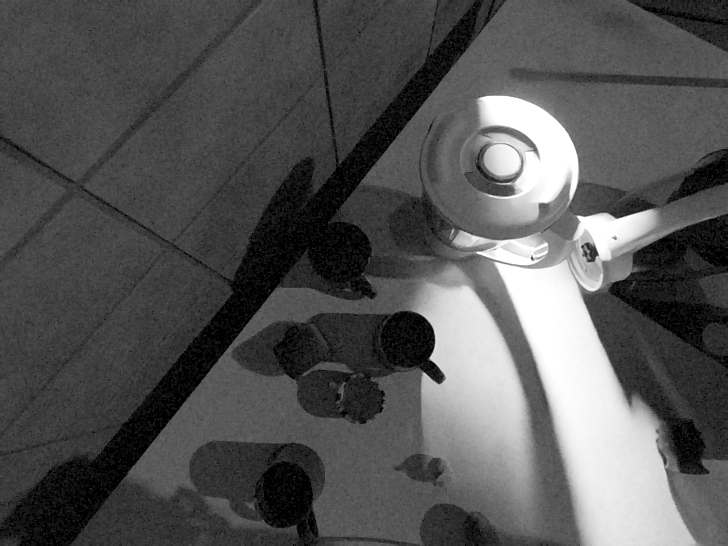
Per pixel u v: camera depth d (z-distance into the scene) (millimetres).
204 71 449
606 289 805
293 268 836
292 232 992
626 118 889
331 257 723
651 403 754
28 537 812
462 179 562
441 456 745
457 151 572
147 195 494
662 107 893
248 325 812
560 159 563
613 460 734
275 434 763
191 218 601
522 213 550
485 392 768
